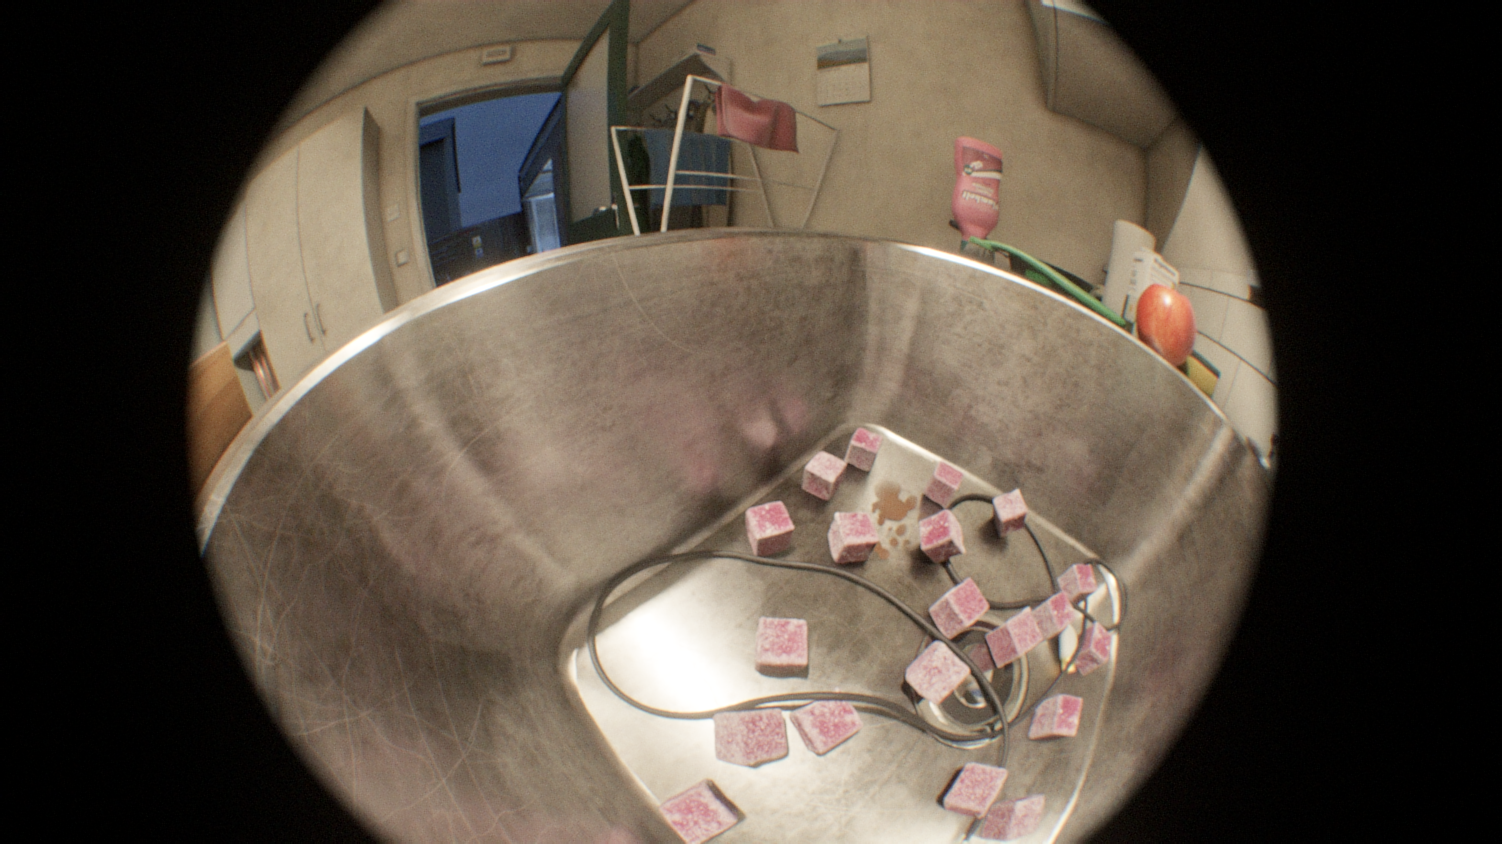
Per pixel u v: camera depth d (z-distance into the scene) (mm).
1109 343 102
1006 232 538
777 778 79
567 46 737
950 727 82
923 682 94
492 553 99
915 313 223
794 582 170
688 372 146
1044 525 171
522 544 112
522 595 112
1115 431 111
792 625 128
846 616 149
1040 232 455
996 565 156
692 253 121
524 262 94
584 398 115
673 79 908
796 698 97
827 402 255
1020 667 93
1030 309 148
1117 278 247
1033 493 181
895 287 223
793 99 751
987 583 148
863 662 125
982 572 155
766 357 180
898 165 670
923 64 382
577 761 64
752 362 174
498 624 91
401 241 821
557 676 112
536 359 96
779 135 598
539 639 114
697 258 124
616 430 130
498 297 78
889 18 308
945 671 92
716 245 127
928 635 129
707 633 145
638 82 1167
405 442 64
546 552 124
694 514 189
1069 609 94
